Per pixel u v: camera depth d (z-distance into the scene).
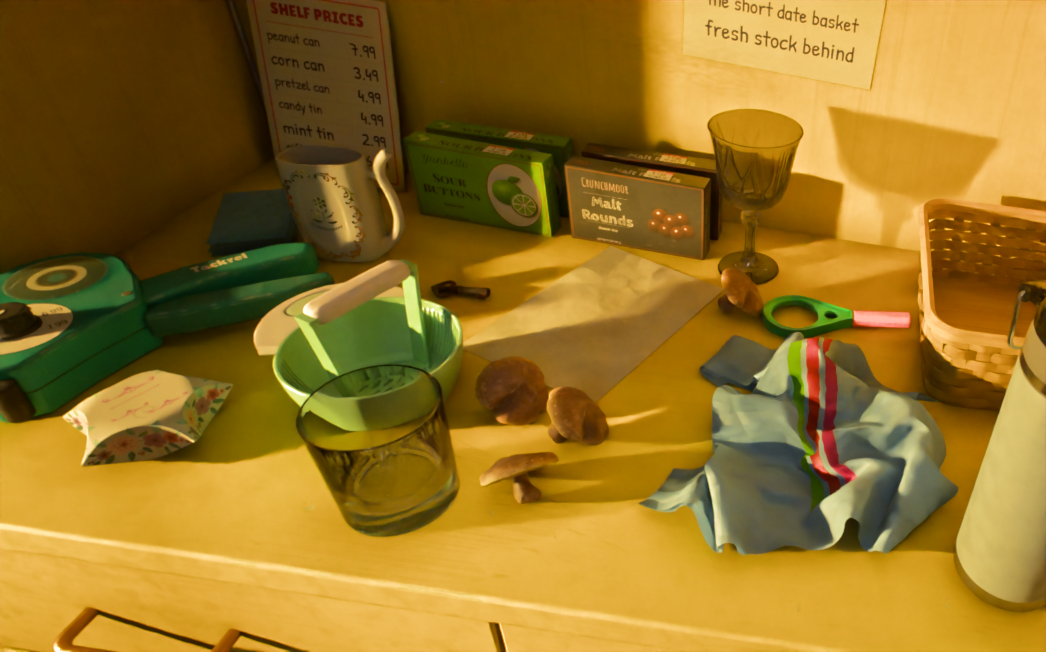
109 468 0.544
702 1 0.771
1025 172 0.853
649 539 0.554
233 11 0.814
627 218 0.829
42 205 0.662
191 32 0.775
